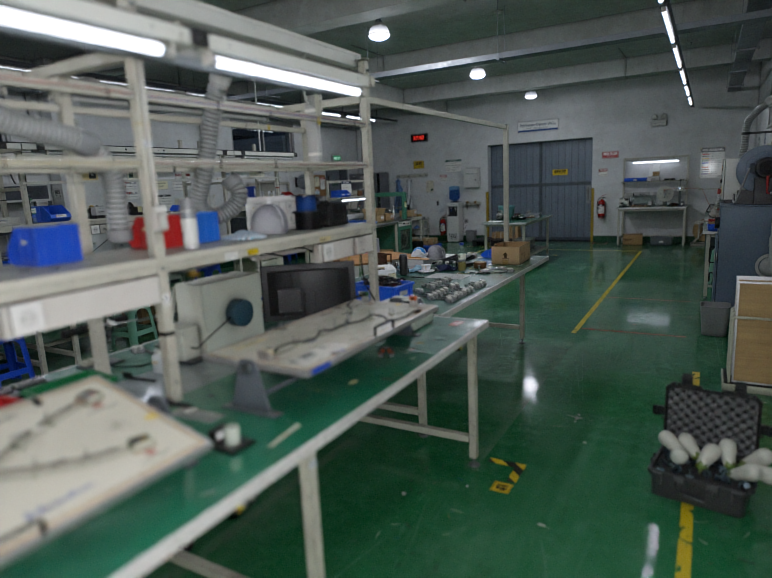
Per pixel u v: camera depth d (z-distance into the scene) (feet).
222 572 6.613
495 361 15.478
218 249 6.869
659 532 7.834
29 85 4.903
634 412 11.773
